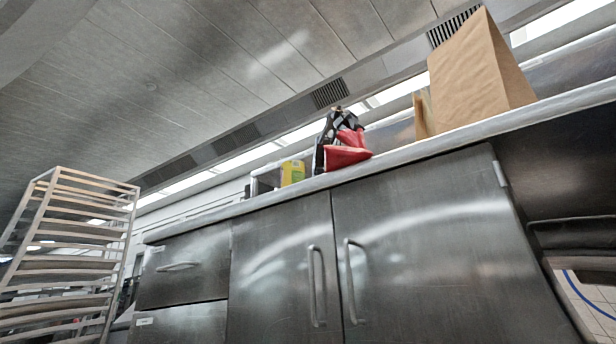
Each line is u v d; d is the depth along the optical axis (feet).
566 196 3.126
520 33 10.571
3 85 13.139
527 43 10.992
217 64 12.209
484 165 2.015
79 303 7.561
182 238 3.681
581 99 1.842
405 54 11.690
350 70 12.656
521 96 2.371
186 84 13.141
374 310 2.128
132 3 9.932
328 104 13.619
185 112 14.819
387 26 11.014
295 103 14.195
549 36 10.859
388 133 4.837
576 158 2.383
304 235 2.663
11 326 6.923
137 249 24.005
